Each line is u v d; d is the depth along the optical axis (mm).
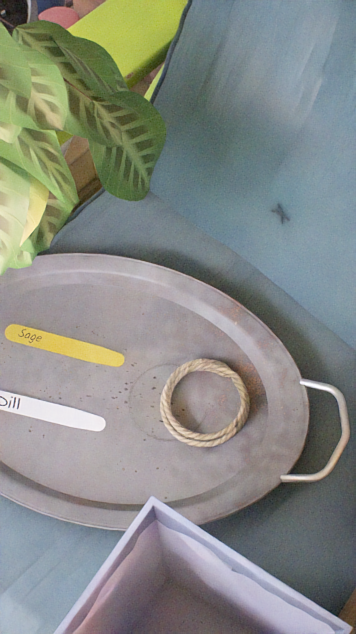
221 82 611
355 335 642
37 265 667
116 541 586
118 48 692
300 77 563
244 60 586
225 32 586
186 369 633
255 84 591
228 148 636
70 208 519
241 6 564
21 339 654
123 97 495
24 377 643
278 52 563
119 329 660
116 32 701
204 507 584
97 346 651
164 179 701
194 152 662
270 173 624
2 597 572
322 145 584
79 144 1047
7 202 449
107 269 667
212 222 686
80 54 484
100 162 502
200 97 632
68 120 468
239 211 661
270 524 593
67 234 713
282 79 575
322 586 575
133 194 551
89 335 658
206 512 581
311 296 654
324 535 589
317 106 572
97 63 492
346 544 587
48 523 590
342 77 544
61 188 444
